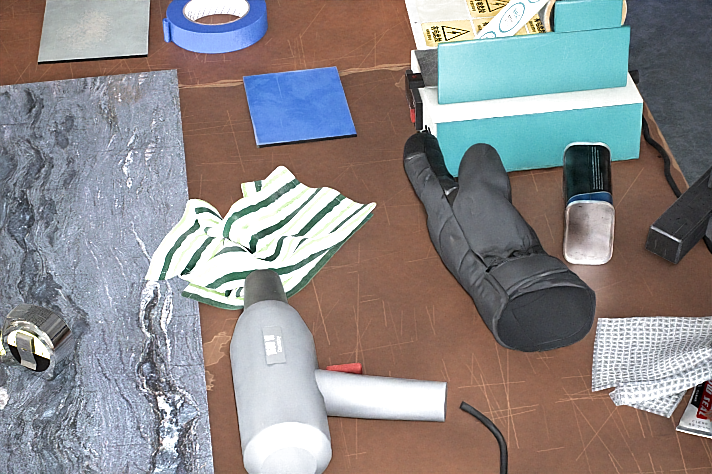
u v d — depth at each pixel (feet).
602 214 5.372
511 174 5.913
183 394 5.018
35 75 6.572
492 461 4.758
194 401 4.991
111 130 6.216
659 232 4.499
